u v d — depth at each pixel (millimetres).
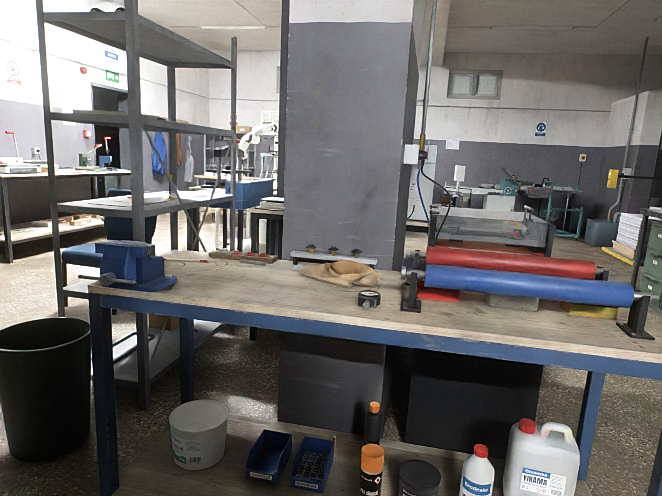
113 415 1325
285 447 1491
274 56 9286
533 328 1078
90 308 1238
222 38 8519
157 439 1612
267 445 1589
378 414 1470
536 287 1089
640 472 1883
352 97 1509
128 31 1801
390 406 2282
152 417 2080
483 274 1117
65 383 1733
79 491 1615
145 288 1185
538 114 8504
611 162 7982
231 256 1590
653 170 7015
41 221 5301
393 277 1474
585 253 6748
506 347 1030
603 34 6968
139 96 1870
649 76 8034
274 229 3795
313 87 1529
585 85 8260
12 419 1700
